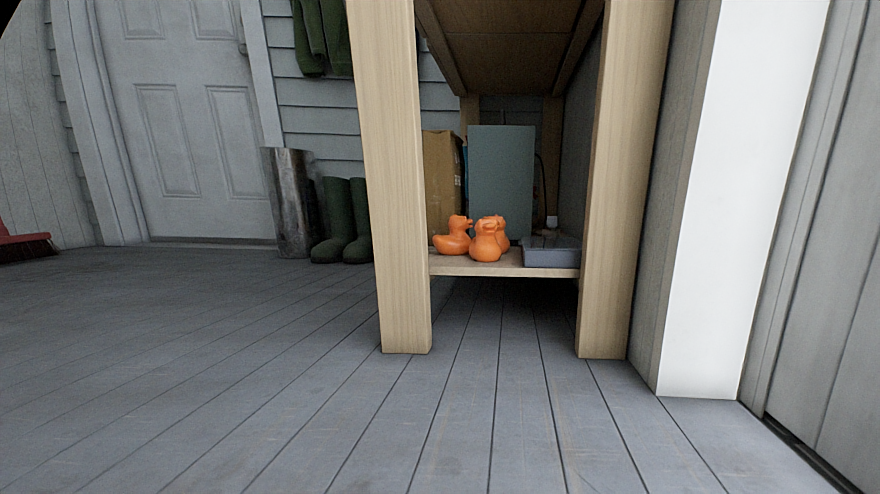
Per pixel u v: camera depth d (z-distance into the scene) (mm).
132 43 1672
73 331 734
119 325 769
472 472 369
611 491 350
